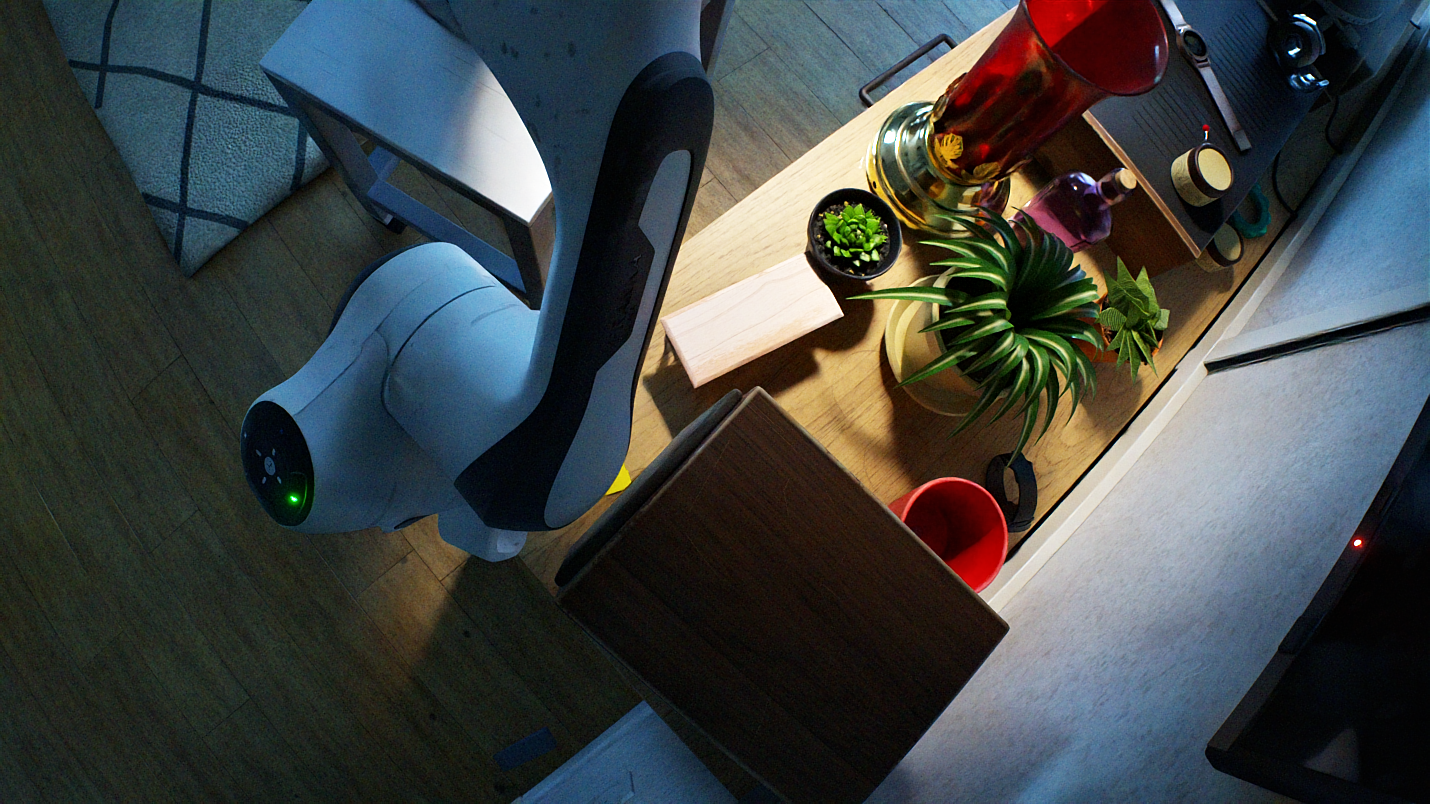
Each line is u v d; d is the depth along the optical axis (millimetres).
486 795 1232
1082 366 614
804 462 444
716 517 434
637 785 968
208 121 1320
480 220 1366
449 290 391
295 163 1329
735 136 1443
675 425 731
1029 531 807
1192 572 511
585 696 1277
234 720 1194
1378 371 493
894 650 435
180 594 1212
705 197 1419
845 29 1507
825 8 1509
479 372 371
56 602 1174
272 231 1318
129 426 1239
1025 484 692
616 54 269
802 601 433
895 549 443
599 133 281
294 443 366
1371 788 202
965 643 441
